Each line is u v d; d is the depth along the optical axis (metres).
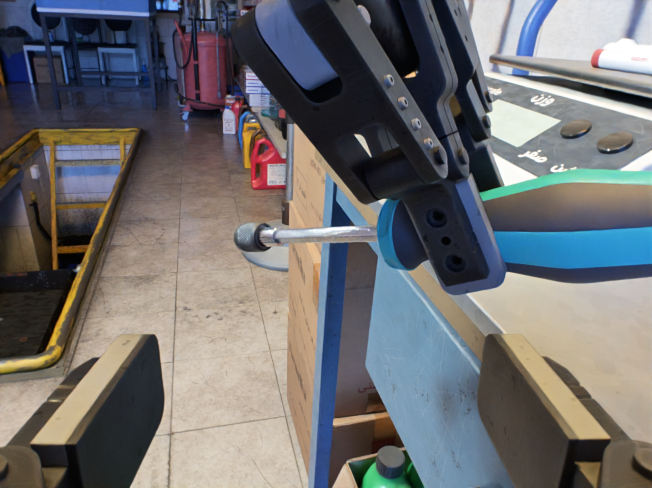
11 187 3.003
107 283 1.813
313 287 0.828
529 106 0.418
